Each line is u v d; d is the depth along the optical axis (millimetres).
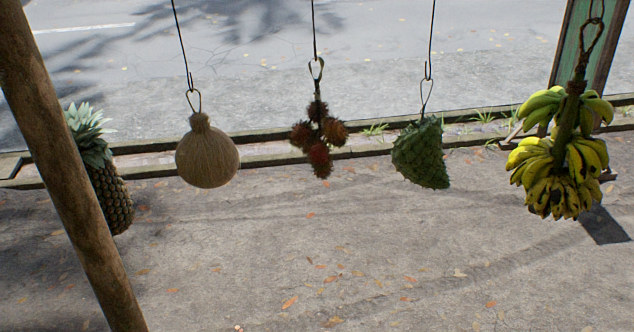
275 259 2954
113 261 1123
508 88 4392
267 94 4576
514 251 2906
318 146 963
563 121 1037
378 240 3036
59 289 2864
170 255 3035
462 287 2710
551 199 1066
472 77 4610
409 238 3036
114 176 1142
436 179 1039
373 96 4427
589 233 2992
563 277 2731
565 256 2854
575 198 1053
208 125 963
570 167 1053
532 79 4505
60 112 926
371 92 4492
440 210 3232
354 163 3717
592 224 3053
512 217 3143
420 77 4678
